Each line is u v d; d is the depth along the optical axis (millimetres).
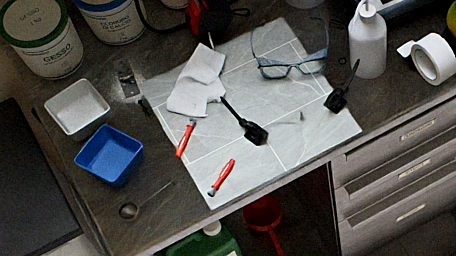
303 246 2244
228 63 1618
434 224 2459
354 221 1925
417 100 1578
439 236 2443
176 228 1481
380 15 1504
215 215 1503
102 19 1558
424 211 2170
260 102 1580
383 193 1913
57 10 1523
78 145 1554
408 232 2243
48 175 1657
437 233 2447
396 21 1628
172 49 1638
